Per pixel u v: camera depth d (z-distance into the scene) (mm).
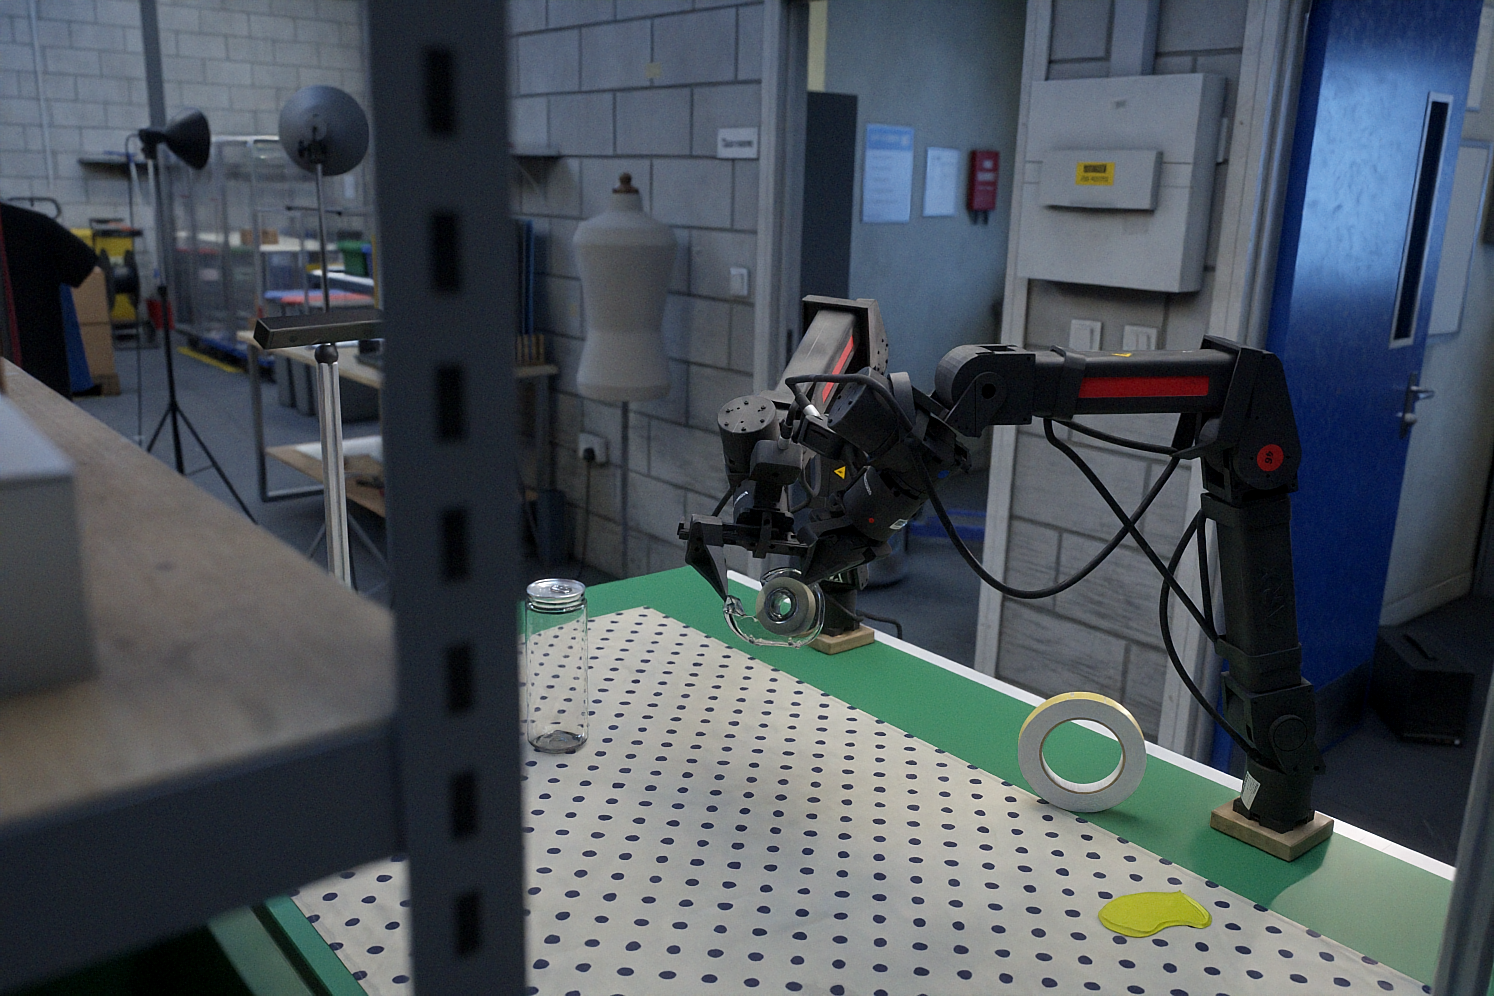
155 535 483
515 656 346
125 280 10203
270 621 396
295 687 346
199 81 11721
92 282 7972
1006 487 3216
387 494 311
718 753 1320
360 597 420
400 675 324
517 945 368
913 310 6161
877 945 996
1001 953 990
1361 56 2679
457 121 301
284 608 408
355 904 1032
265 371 9349
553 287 4836
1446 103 3090
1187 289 2686
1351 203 2802
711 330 4103
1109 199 2728
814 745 1345
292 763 313
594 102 4440
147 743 310
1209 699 2944
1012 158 6391
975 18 5999
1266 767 1154
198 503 530
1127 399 1039
